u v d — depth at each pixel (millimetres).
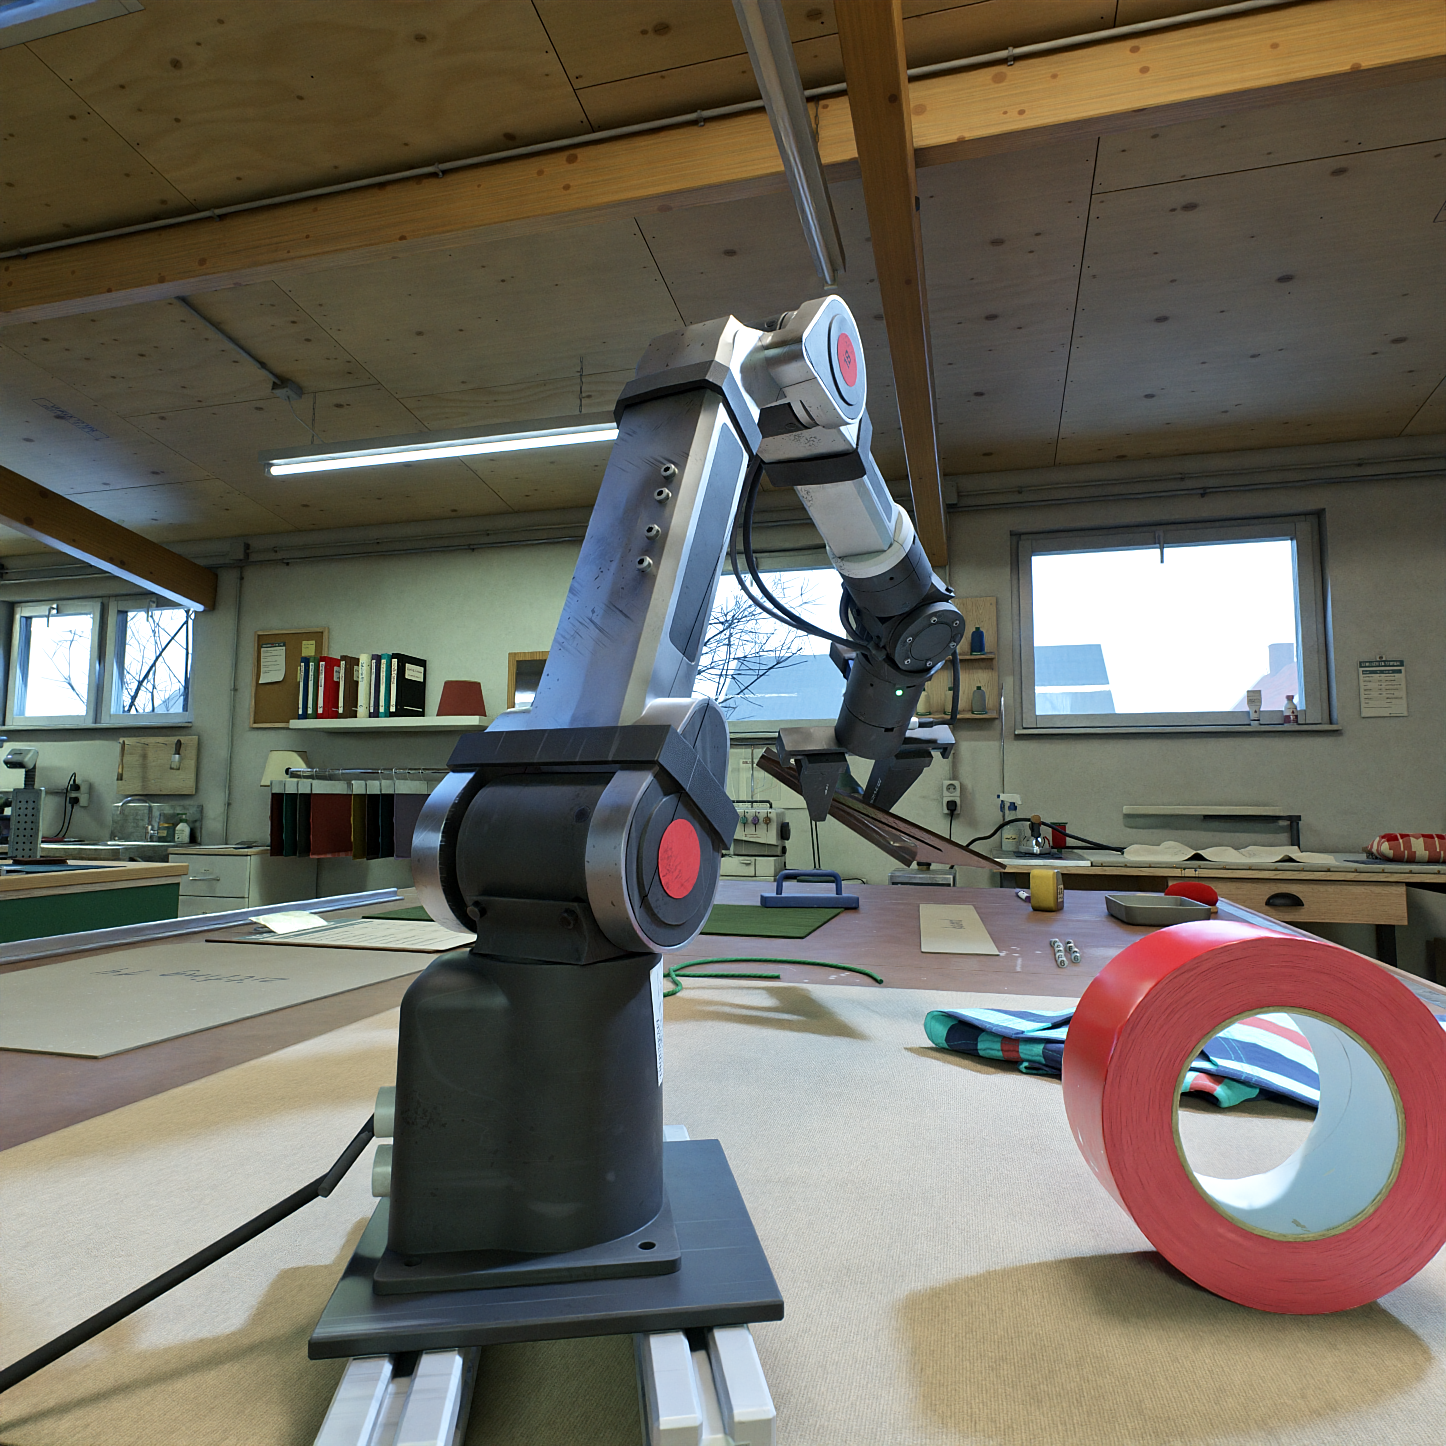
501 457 3922
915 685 700
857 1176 441
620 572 358
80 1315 319
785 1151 472
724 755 338
